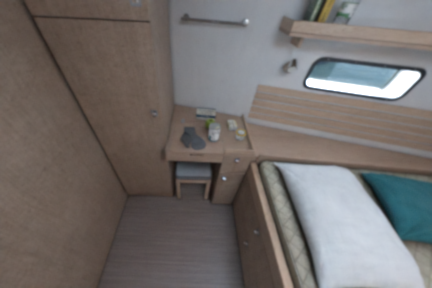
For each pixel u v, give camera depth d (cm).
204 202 161.4
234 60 106.1
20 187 60.7
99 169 111.8
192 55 111.2
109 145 110.4
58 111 76.2
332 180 78.2
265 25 89.8
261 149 114.0
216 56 107.4
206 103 133.7
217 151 105.0
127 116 92.7
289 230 76.4
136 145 109.7
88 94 83.4
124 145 110.0
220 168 117.0
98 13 59.8
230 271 123.8
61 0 57.5
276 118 125.0
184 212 153.8
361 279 57.2
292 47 93.2
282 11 84.2
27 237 64.1
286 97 112.3
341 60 90.7
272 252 78.0
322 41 87.9
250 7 86.5
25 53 60.5
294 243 72.6
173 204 158.8
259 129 129.5
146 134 102.3
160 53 81.1
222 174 121.3
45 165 70.6
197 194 167.1
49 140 72.1
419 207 73.7
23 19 59.3
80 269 96.4
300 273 65.6
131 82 78.3
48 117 71.1
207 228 144.6
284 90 109.5
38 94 66.1
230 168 115.8
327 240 64.2
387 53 84.1
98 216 112.9
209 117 125.8
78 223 93.0
